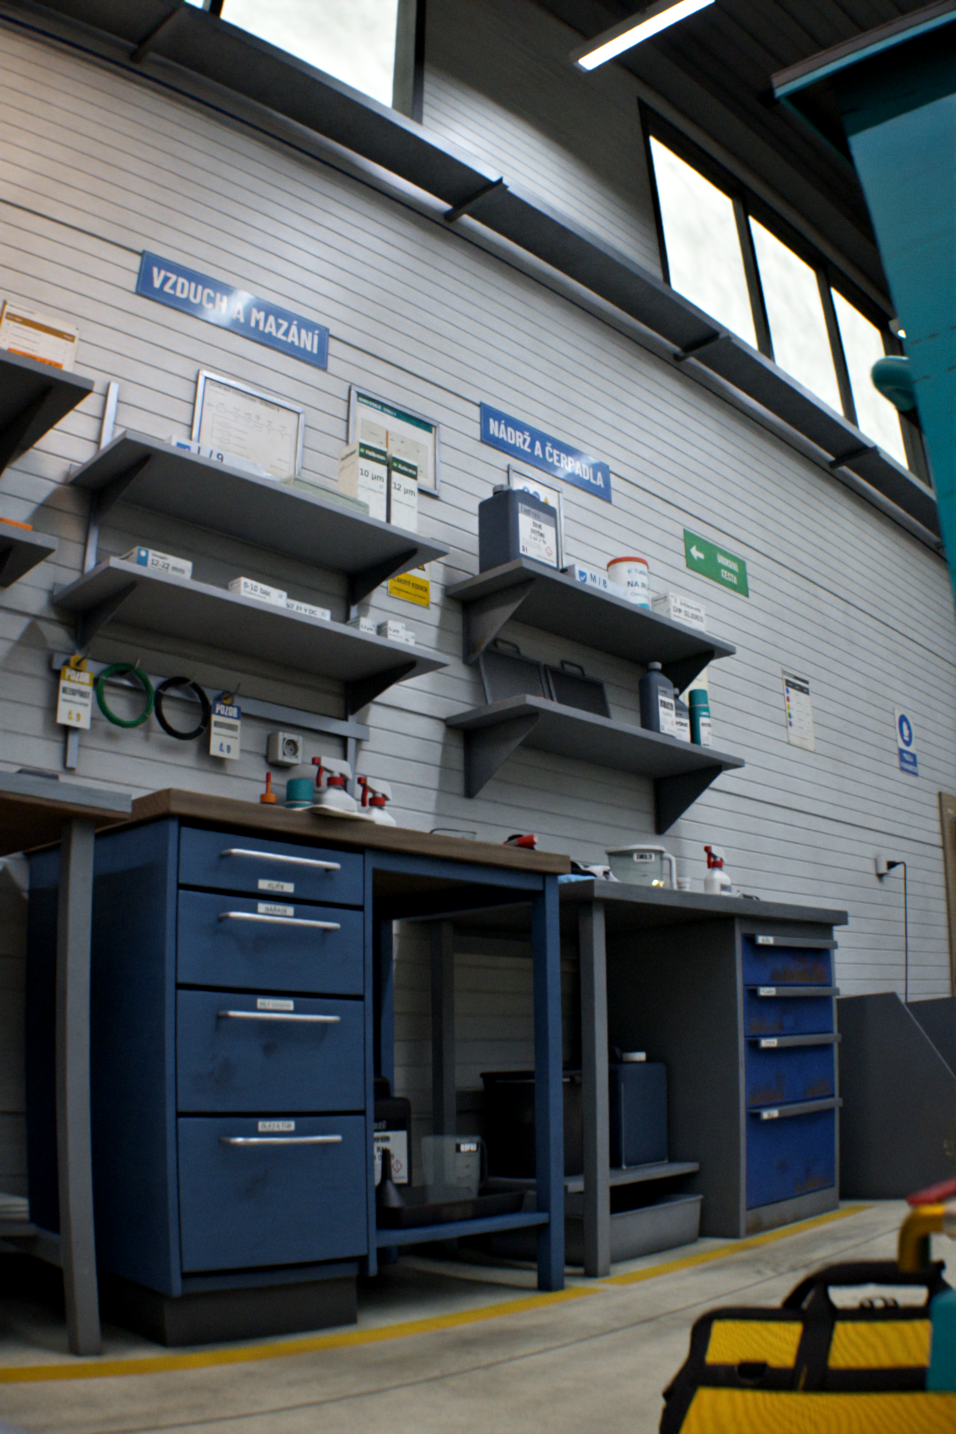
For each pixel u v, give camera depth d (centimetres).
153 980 176.6
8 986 211.7
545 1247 220.1
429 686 309.0
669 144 503.7
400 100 362.3
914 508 563.4
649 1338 172.8
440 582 319.7
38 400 215.5
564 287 394.7
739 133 517.1
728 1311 100.7
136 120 271.9
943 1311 53.2
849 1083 324.8
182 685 252.8
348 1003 197.8
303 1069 188.3
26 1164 204.5
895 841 489.8
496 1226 211.0
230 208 290.7
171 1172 166.6
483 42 398.3
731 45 510.4
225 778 258.5
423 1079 280.5
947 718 561.7
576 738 322.8
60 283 248.5
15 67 245.3
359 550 281.1
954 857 531.6
